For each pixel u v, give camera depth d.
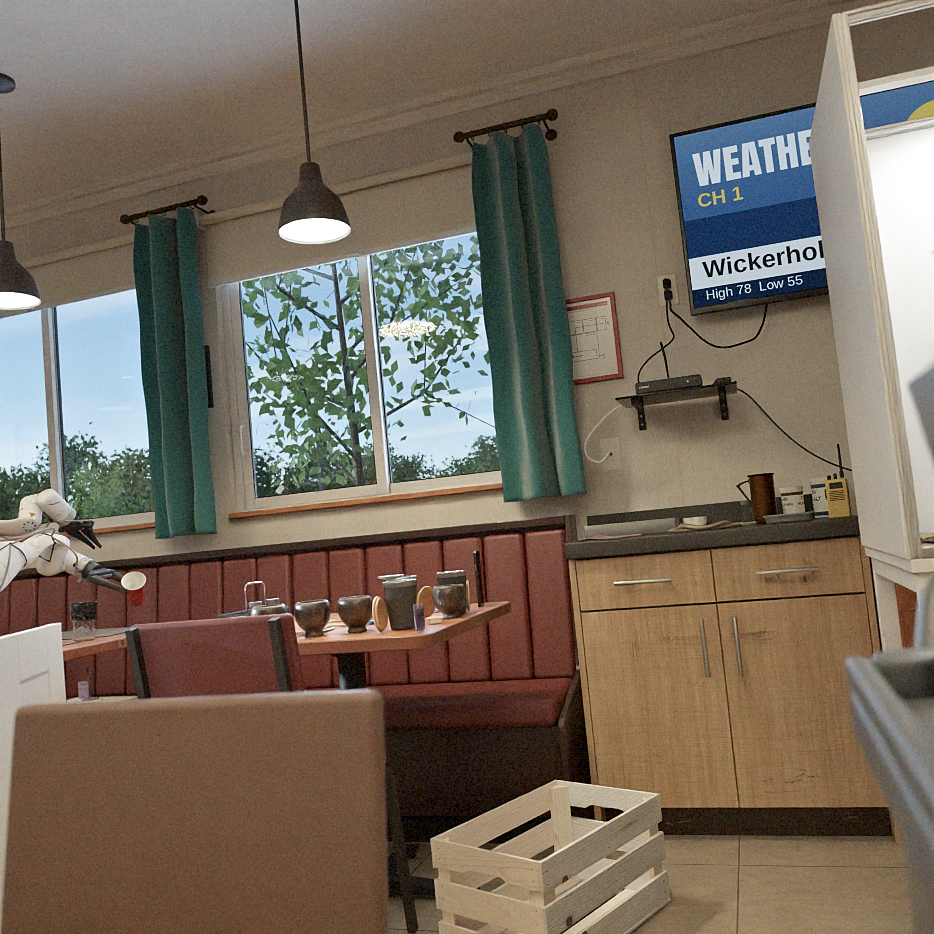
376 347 3.459
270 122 3.405
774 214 2.864
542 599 3.017
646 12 2.898
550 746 2.603
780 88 2.953
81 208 3.835
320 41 2.889
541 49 3.068
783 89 2.950
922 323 2.055
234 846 0.732
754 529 2.497
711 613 2.545
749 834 2.552
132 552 3.696
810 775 2.443
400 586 2.113
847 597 2.433
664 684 2.578
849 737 2.416
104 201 3.797
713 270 2.918
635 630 2.611
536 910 1.802
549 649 2.983
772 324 2.931
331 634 2.168
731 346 2.892
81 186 3.802
